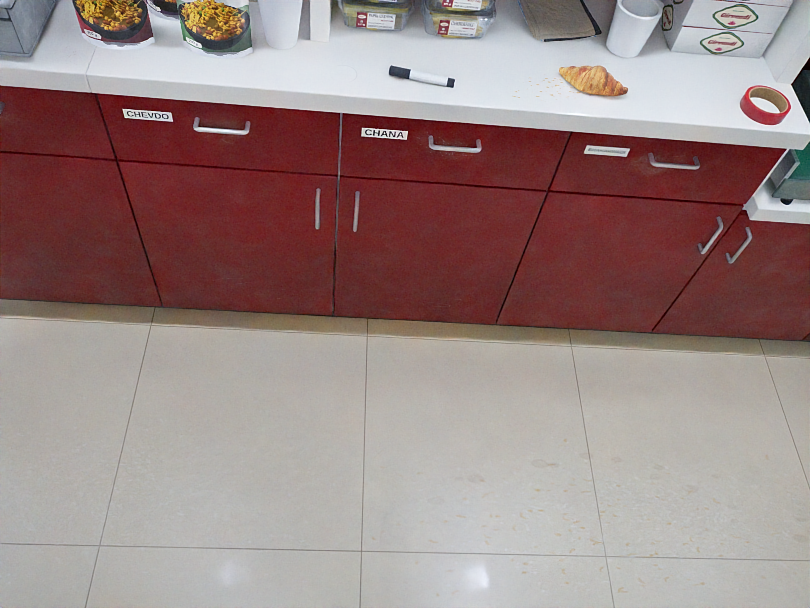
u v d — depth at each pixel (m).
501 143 1.406
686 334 2.125
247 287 1.806
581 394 1.973
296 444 1.798
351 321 2.025
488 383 1.960
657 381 2.025
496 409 1.917
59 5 1.338
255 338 1.959
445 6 1.352
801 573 1.753
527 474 1.821
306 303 1.868
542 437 1.885
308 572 1.626
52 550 1.592
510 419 1.905
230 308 1.884
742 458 1.915
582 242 1.666
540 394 1.958
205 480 1.720
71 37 1.290
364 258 1.710
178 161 1.439
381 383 1.923
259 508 1.696
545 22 1.452
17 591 1.537
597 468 1.852
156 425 1.785
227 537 1.650
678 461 1.889
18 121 1.349
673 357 2.078
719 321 1.959
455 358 1.994
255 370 1.903
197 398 1.839
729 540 1.781
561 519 1.763
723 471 1.887
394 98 1.294
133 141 1.393
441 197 1.534
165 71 1.266
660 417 1.959
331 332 1.997
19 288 1.801
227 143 1.400
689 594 1.693
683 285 1.815
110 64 1.261
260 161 1.441
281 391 1.877
